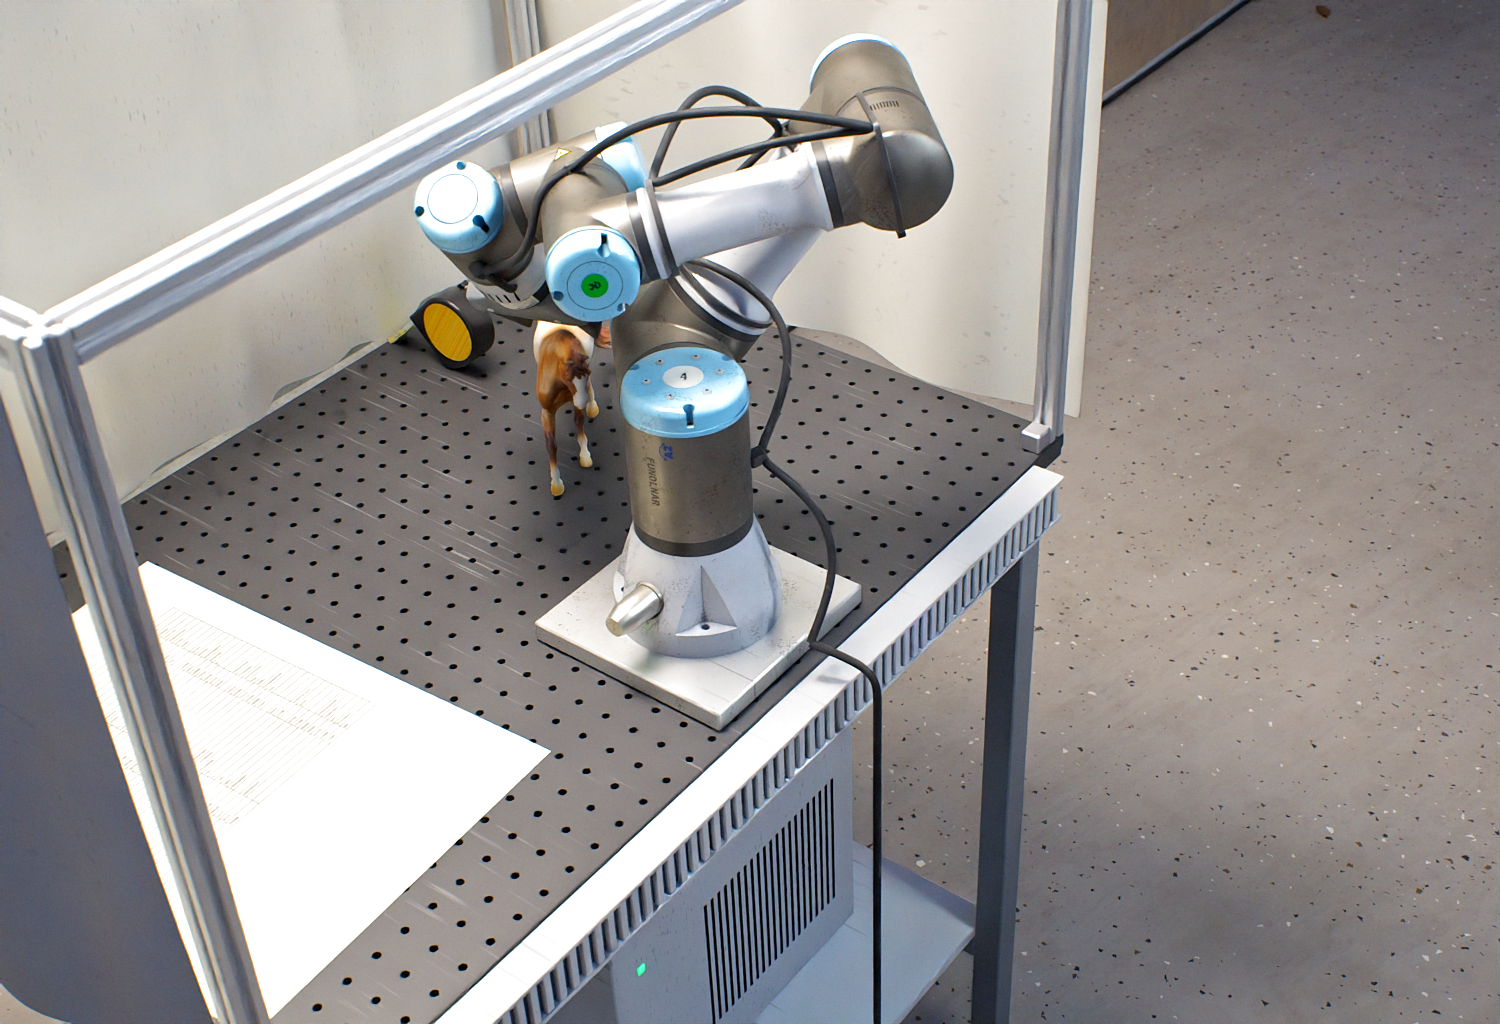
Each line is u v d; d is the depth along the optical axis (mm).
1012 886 2021
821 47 1660
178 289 860
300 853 1331
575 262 1289
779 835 1881
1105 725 2633
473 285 1567
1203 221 3717
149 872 977
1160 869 2426
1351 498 3013
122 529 876
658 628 1441
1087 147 1555
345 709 1445
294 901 1297
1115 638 2773
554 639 1484
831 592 1433
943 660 2750
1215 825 2481
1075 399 1700
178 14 1553
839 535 1590
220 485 1677
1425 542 2920
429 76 1795
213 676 1480
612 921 1294
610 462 1683
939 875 2431
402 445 1715
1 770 1063
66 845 1071
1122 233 3692
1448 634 2754
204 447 2442
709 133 1802
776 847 1883
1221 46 4340
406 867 1317
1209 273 3563
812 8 1643
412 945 1263
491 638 1503
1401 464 3078
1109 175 3878
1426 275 3530
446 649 1495
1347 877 2404
